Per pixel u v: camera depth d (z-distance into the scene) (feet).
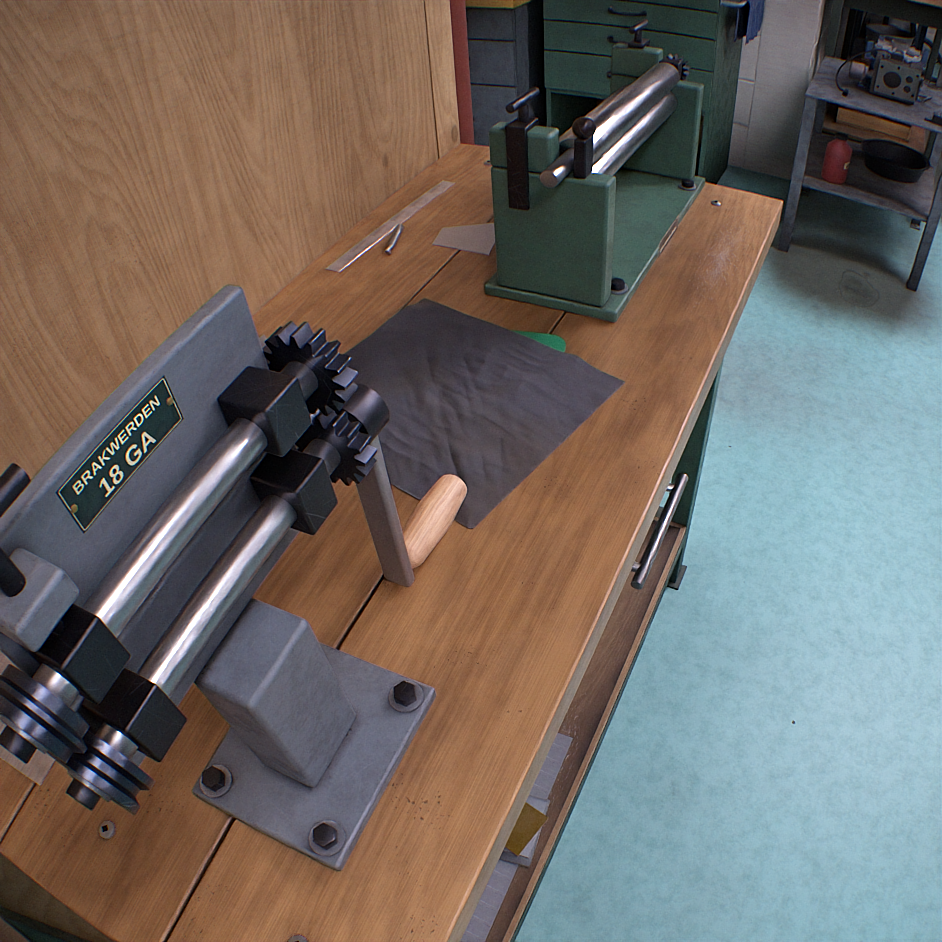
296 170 2.481
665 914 4.035
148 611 1.077
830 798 4.394
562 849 4.261
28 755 0.806
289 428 1.111
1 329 1.611
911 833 4.240
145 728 0.992
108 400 0.893
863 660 4.929
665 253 2.773
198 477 1.013
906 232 8.320
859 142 8.572
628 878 4.158
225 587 1.134
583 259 2.340
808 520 5.612
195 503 1.000
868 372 6.635
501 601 1.870
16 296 1.615
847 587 5.265
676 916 4.027
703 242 2.830
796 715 4.715
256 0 1.881
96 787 0.941
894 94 6.255
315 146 2.513
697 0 6.098
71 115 1.520
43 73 1.397
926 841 4.204
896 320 7.151
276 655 1.279
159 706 1.011
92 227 1.761
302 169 2.509
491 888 3.512
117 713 0.968
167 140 1.863
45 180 1.541
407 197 3.087
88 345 1.934
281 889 1.469
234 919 1.427
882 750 4.559
